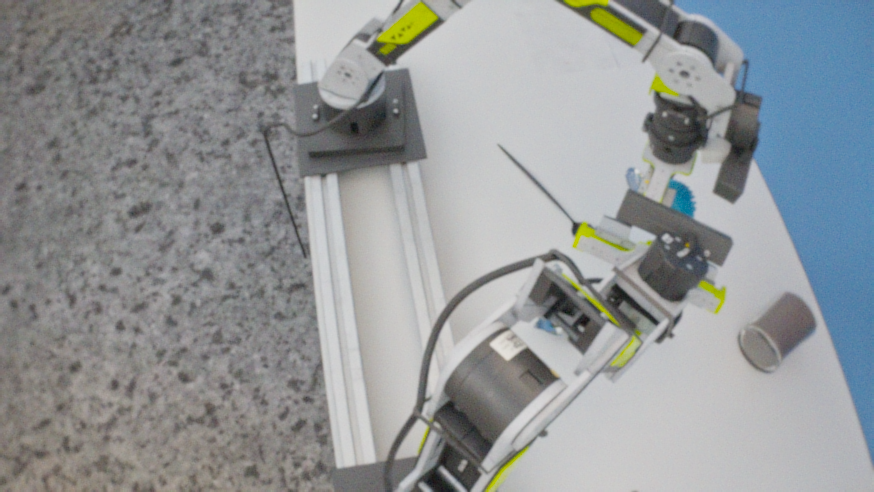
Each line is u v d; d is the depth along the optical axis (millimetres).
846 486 797
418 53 1140
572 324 597
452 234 972
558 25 1183
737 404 857
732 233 982
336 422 842
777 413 850
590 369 400
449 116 1073
